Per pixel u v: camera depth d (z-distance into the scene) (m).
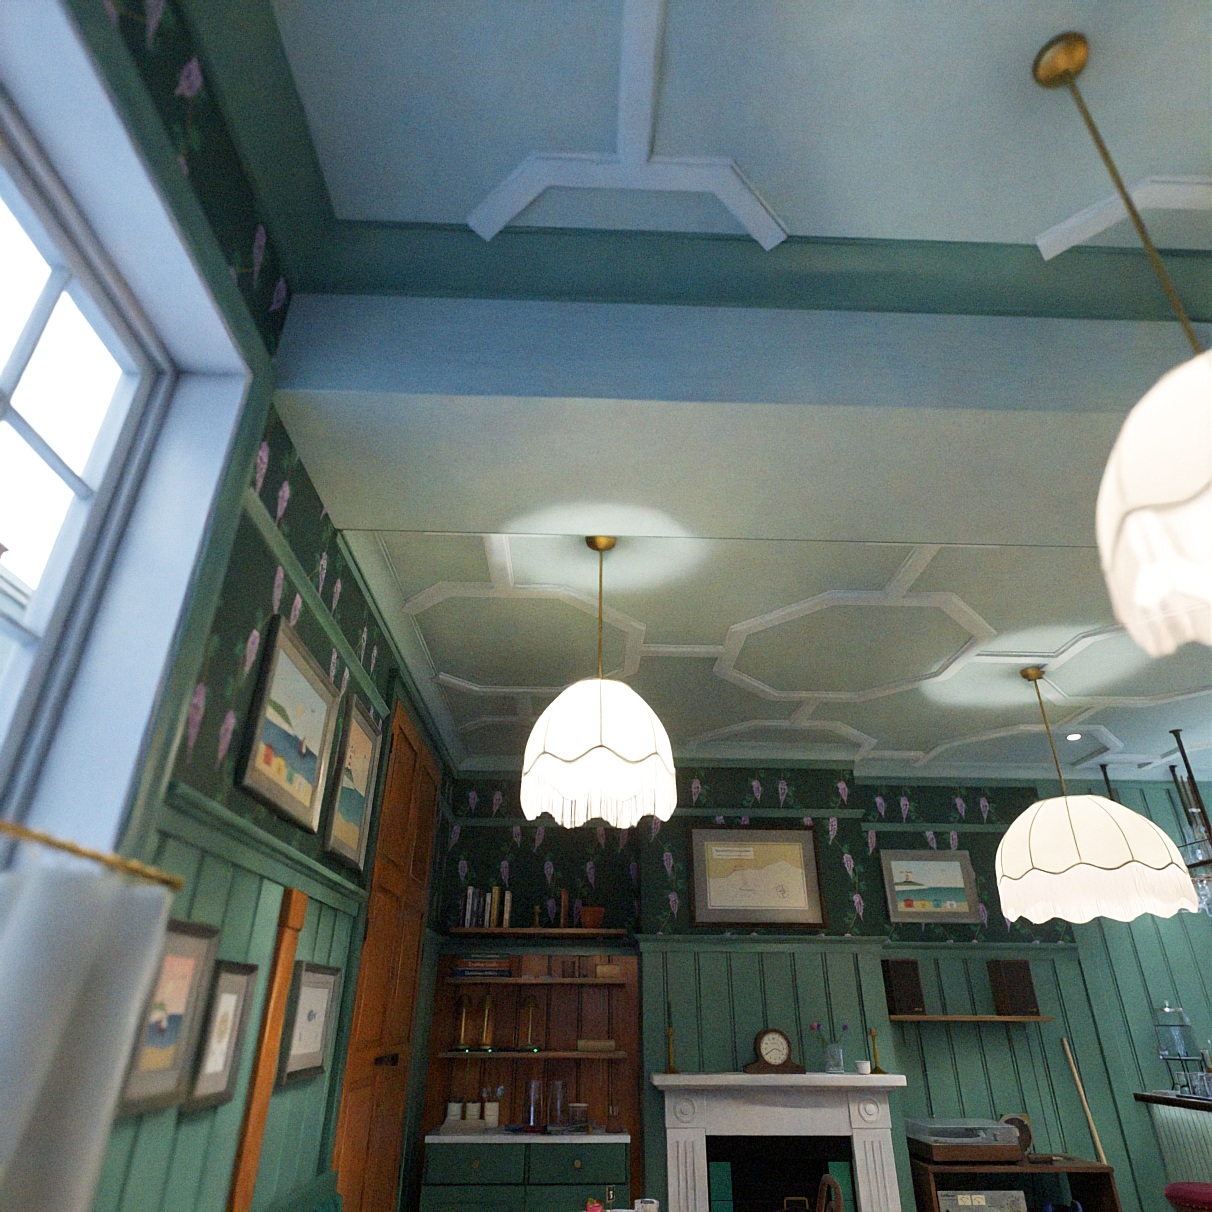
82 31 1.198
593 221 2.038
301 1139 2.293
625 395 1.961
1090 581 2.942
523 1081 4.223
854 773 5.069
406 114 1.797
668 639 3.414
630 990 4.448
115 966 1.084
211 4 1.549
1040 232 2.061
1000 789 5.073
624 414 2.002
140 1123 1.438
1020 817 3.374
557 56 1.687
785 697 3.960
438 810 4.234
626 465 2.188
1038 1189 4.087
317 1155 2.438
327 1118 2.491
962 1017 4.234
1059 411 1.989
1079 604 3.106
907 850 4.843
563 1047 4.304
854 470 2.203
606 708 2.199
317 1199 2.248
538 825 4.850
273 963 2.038
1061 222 2.034
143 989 1.097
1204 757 4.929
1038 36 1.648
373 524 2.458
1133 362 2.080
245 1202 1.853
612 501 2.342
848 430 2.053
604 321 2.079
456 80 1.731
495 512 2.396
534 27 1.638
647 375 1.995
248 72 1.680
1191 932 4.705
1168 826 5.001
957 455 2.142
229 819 1.679
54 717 1.415
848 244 2.080
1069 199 1.977
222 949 1.755
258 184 1.818
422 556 2.803
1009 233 2.064
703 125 1.817
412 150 1.872
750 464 2.181
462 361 1.994
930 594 3.020
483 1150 3.726
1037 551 2.754
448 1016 4.354
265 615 1.951
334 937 2.562
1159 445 1.107
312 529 2.274
